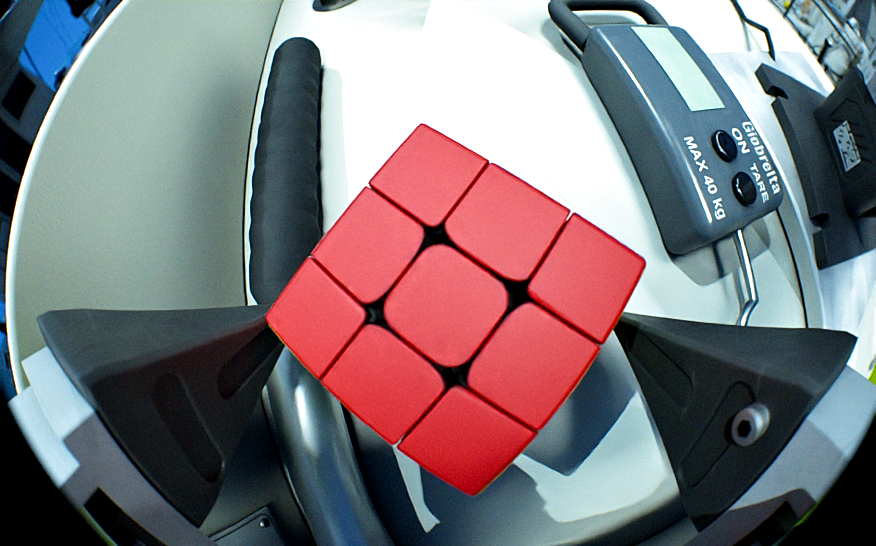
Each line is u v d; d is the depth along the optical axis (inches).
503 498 2.85
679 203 3.23
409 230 2.18
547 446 3.12
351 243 2.20
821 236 2.37
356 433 3.48
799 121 3.14
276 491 2.71
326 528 1.97
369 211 2.28
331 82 5.96
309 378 3.00
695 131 3.23
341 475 2.51
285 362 2.96
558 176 4.53
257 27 6.35
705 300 3.44
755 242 3.52
